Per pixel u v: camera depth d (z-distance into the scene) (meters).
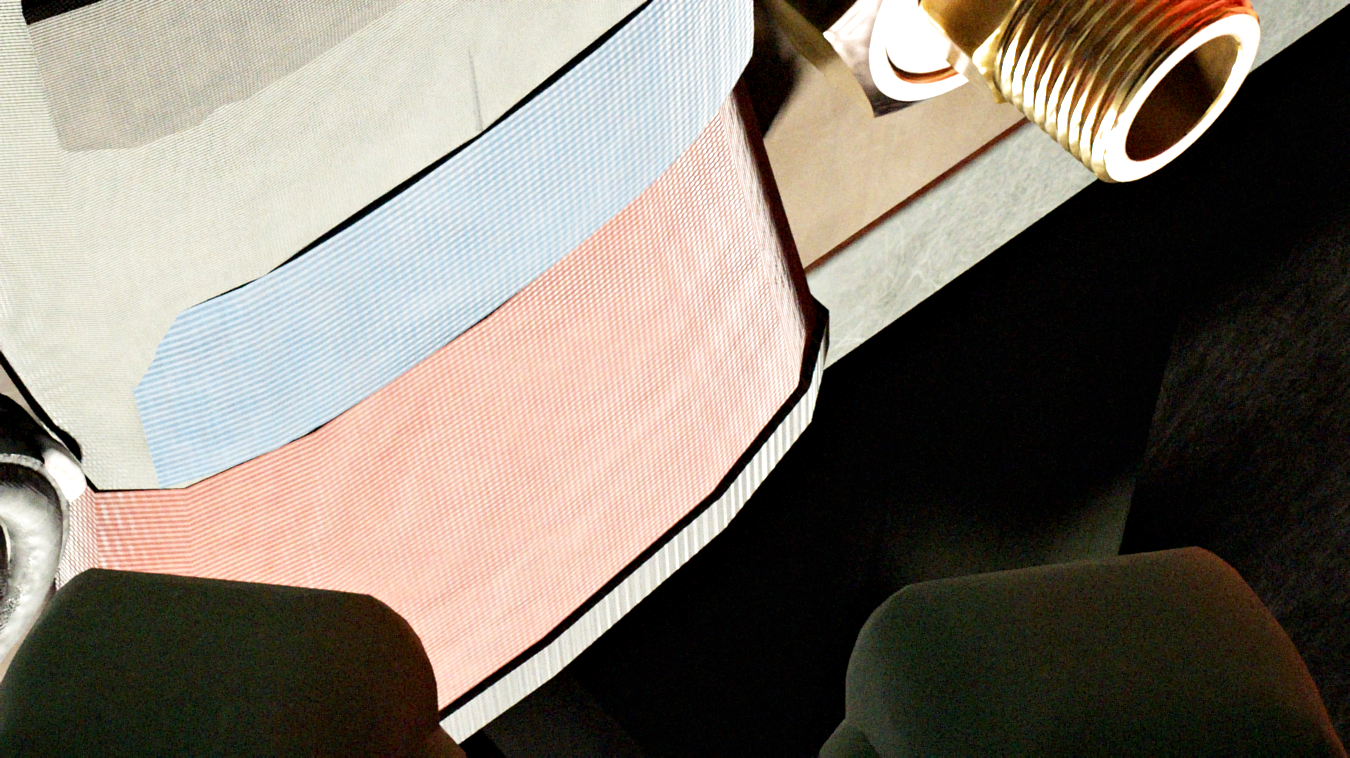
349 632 0.137
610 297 0.414
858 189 0.515
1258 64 0.576
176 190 0.344
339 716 0.134
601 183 0.388
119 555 0.398
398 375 0.386
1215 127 2.019
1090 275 2.046
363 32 0.344
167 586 0.139
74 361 0.361
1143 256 2.072
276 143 0.347
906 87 0.456
